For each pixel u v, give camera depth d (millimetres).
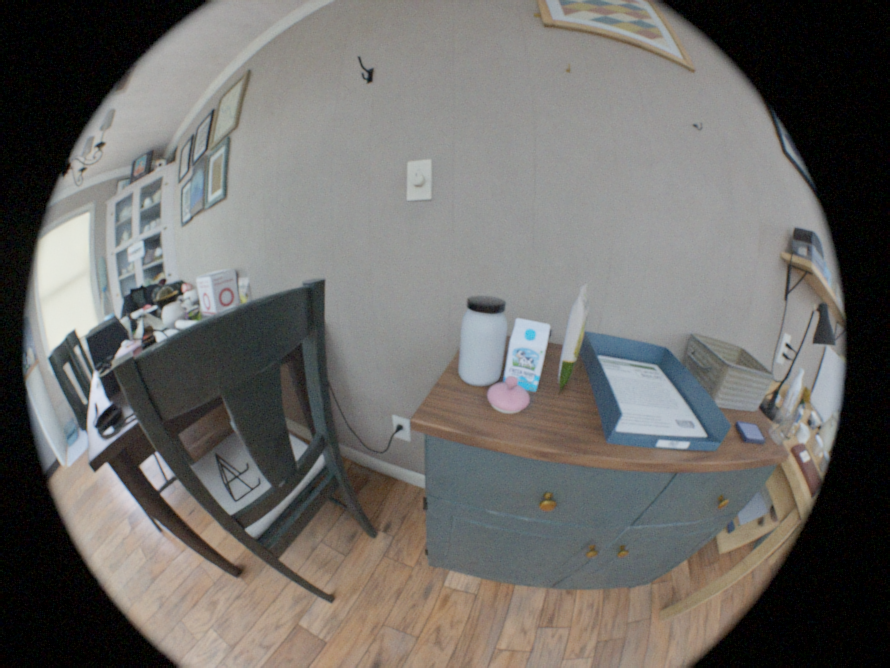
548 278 575
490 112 446
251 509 341
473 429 338
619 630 288
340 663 287
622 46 176
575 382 443
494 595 582
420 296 718
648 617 272
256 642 245
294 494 532
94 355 341
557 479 322
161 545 388
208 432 1179
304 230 772
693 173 295
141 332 658
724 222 297
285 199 750
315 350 461
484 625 470
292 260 842
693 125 216
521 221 544
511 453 318
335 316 863
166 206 1121
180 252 1296
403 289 728
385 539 809
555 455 294
